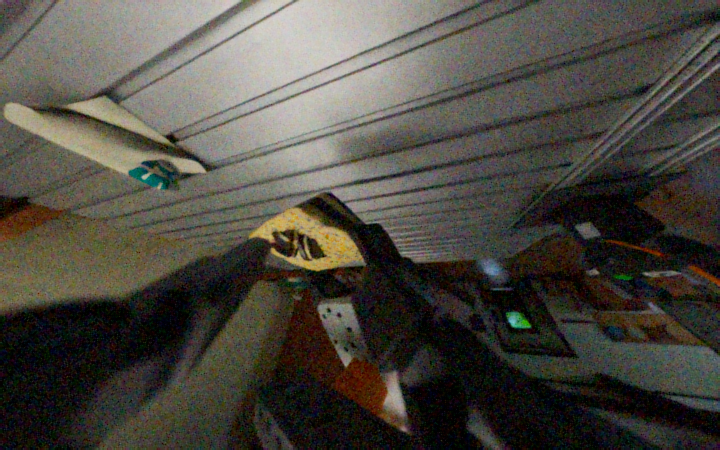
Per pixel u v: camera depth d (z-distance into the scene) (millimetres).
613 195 238
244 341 1198
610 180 242
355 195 283
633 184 220
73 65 132
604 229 223
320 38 117
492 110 158
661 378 2976
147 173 191
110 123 165
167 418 807
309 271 155
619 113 159
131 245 801
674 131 174
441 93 154
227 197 293
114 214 355
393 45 126
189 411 880
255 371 1231
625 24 109
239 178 248
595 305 3653
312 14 107
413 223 376
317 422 73
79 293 659
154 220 378
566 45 118
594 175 233
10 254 559
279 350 1451
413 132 179
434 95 155
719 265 159
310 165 223
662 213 1395
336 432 67
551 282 4321
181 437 838
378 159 212
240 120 169
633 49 120
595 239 230
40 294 592
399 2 102
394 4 103
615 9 104
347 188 266
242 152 205
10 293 549
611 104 152
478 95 147
